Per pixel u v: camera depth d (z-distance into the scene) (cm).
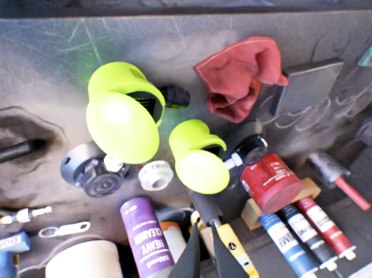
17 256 46.6
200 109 43.9
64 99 32.1
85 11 28.3
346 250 74.0
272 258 82.0
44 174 38.7
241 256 49.2
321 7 42.9
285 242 73.3
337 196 99.4
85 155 37.9
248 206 80.1
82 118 35.1
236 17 34.9
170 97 35.4
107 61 31.3
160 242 46.9
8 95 29.0
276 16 37.7
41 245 50.1
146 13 30.2
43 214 44.4
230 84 38.0
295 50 44.2
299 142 68.7
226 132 51.5
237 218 87.0
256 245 84.8
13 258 45.6
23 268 52.6
